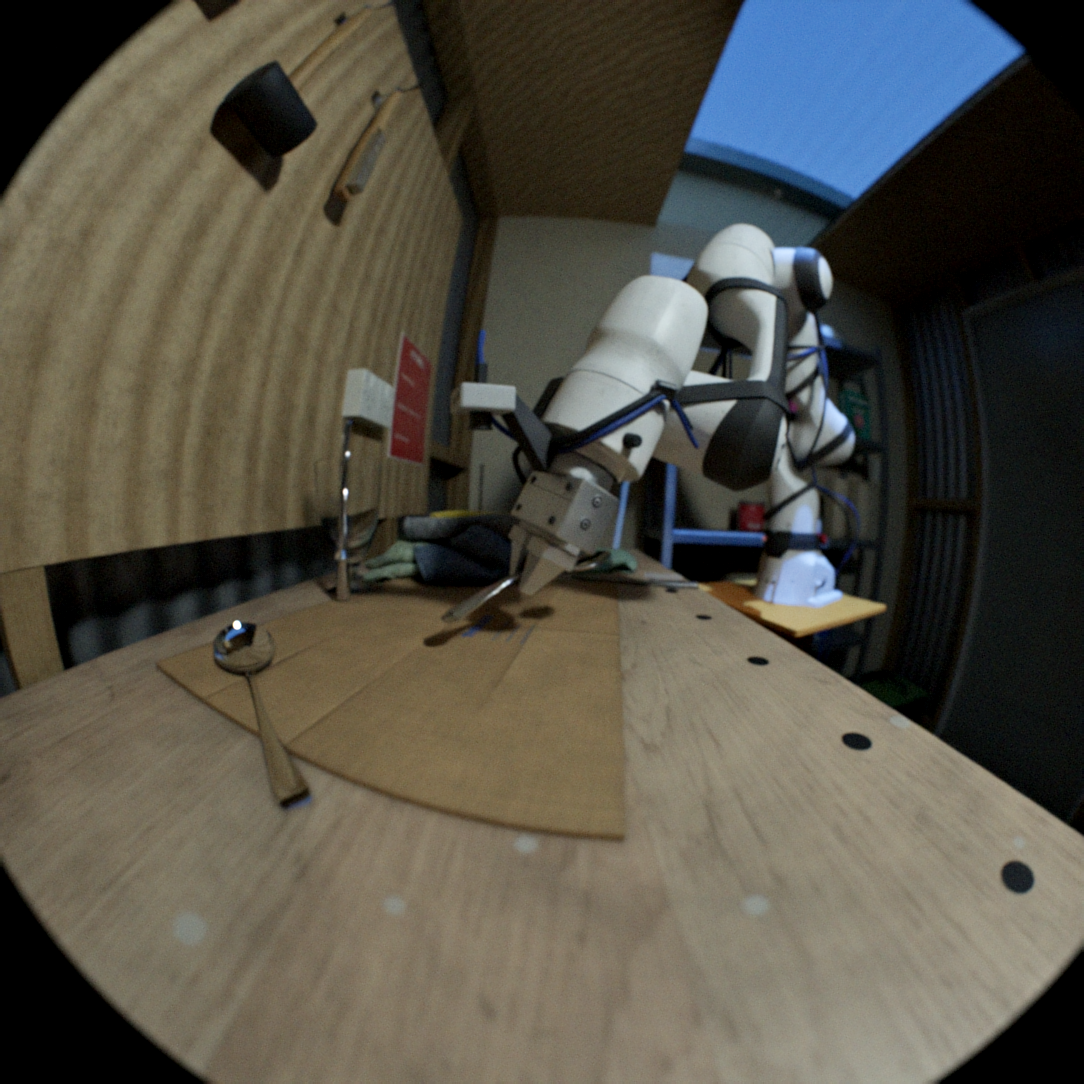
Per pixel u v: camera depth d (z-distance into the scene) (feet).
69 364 0.221
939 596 4.136
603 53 1.496
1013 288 1.896
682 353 0.833
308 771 0.359
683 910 0.224
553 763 0.459
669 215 4.342
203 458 0.757
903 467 4.794
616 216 4.204
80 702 0.205
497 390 0.722
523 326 4.429
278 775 0.313
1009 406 2.573
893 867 0.192
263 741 0.356
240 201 0.558
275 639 0.717
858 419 3.916
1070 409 1.494
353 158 0.894
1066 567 1.721
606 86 1.932
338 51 0.441
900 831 0.239
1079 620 1.403
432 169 1.833
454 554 1.563
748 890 0.234
